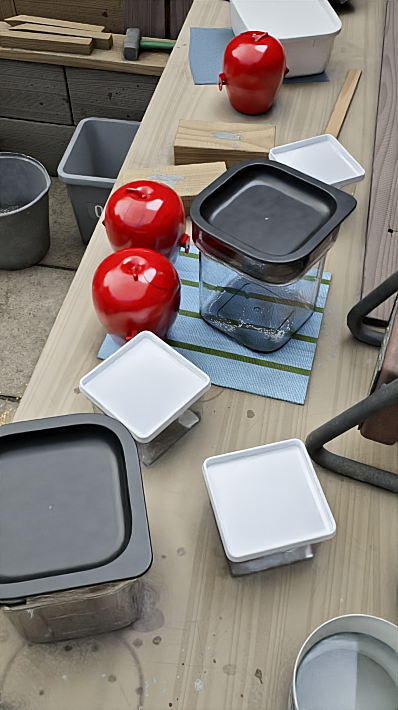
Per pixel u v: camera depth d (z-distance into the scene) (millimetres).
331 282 875
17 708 568
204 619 614
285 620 614
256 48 1021
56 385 772
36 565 491
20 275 1919
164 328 754
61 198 2126
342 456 718
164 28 1888
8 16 2020
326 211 724
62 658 593
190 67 1194
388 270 873
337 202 709
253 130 1015
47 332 1790
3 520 512
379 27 1289
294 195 742
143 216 786
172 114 1106
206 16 1311
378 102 1115
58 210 2091
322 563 647
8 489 528
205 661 592
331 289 868
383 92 1126
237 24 1195
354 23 1298
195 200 709
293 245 694
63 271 1929
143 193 808
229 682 582
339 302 854
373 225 923
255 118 1101
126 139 1951
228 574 640
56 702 571
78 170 1904
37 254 1921
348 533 666
